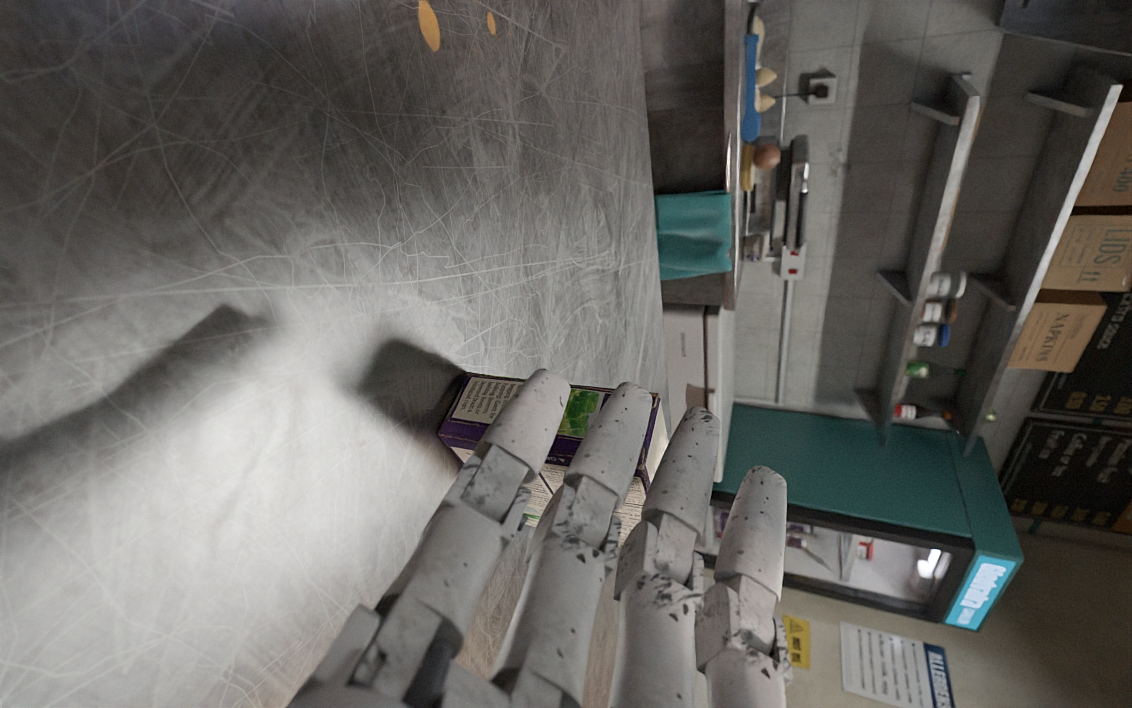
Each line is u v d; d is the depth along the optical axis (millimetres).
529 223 231
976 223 1898
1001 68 1618
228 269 106
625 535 201
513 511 94
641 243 419
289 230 119
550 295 258
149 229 93
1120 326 1921
